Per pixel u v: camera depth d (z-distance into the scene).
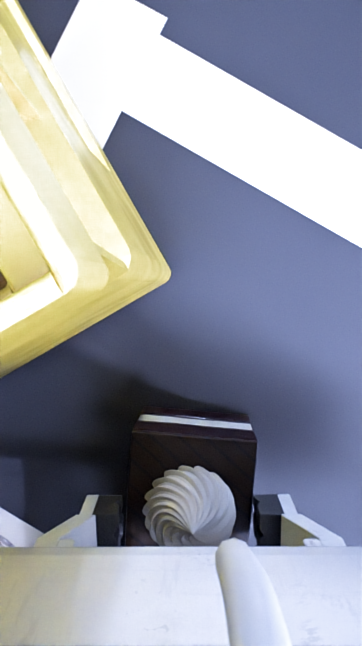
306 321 0.220
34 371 0.231
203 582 0.127
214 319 0.223
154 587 0.126
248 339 0.223
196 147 0.215
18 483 0.237
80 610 0.118
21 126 0.051
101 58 0.214
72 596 0.123
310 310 0.219
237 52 0.210
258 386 0.225
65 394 0.231
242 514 0.188
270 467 0.228
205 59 0.211
